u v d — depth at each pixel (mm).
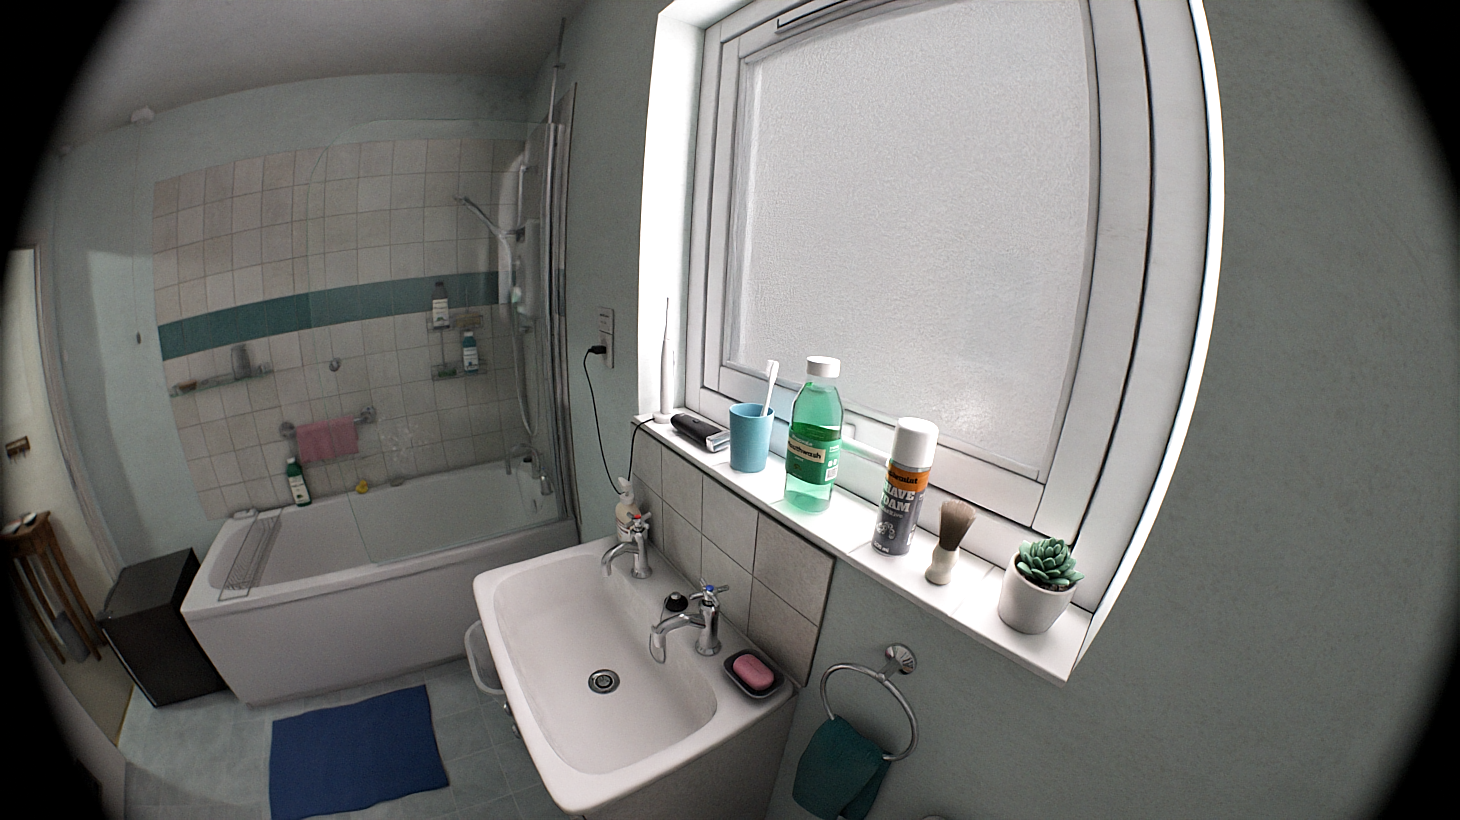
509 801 918
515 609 853
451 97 1303
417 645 1253
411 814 751
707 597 674
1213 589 208
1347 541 106
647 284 882
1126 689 266
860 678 553
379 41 830
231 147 722
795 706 683
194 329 834
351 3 566
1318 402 132
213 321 897
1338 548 113
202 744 480
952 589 455
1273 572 163
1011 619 383
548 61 1290
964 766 418
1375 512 84
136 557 651
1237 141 142
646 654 838
